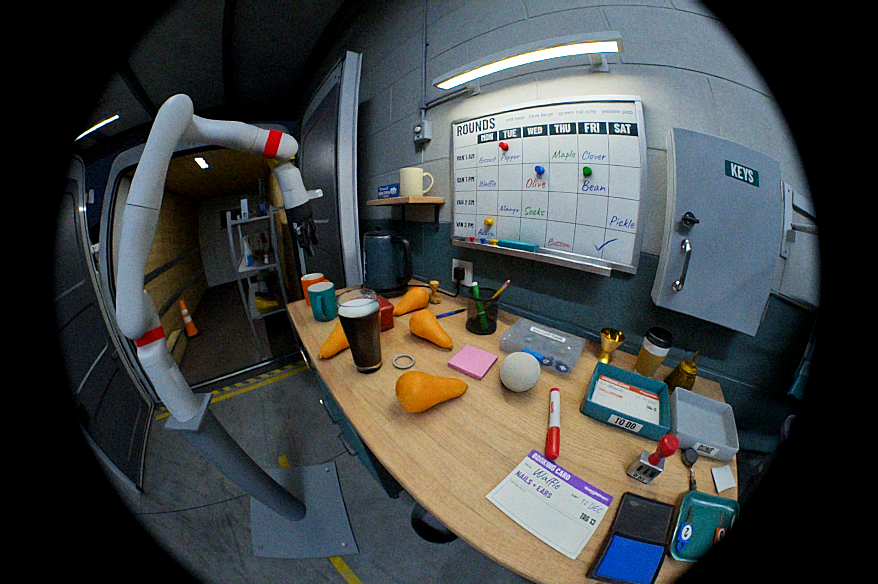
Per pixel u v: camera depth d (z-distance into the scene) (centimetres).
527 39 34.4
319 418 109.6
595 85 29.7
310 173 105.7
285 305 164.8
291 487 61.8
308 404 118.6
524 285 58.9
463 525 14.1
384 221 102.6
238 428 84.3
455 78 44.7
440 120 64.6
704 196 17.7
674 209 23.2
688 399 19.6
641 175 29.5
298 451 84.1
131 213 12.7
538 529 12.0
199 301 249.6
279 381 133.5
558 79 35.1
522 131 46.0
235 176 199.4
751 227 10.3
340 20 81.4
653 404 23.0
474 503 16.7
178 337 127.0
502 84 45.6
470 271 70.8
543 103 39.1
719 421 11.7
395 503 66.2
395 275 74.5
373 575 30.2
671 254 25.4
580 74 30.7
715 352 21.5
